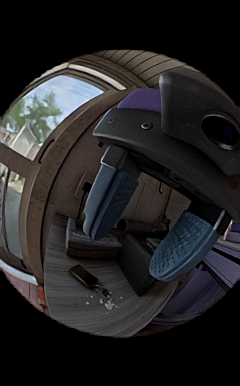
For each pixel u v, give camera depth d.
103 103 0.306
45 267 0.055
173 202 0.896
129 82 0.345
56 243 0.134
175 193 0.915
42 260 0.214
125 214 0.557
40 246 0.215
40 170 0.216
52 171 0.253
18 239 0.165
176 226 0.052
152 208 0.759
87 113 0.278
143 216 0.686
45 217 0.262
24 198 0.226
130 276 0.113
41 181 0.227
